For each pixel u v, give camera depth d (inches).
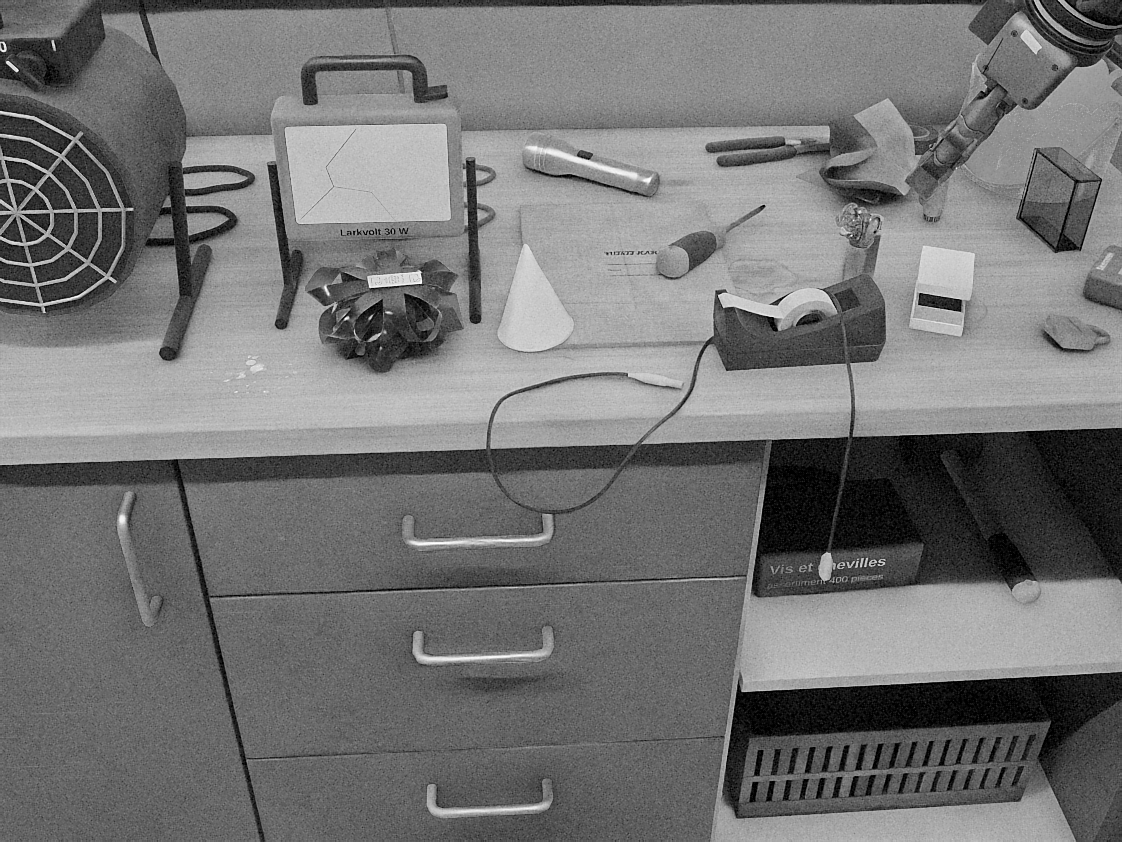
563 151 55.69
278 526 44.11
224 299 47.26
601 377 43.12
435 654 48.61
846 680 53.20
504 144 59.76
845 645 54.53
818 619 55.85
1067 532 60.98
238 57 58.15
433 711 50.61
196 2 56.47
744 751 61.65
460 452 42.70
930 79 61.27
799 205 54.62
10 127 38.05
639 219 52.85
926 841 63.24
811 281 48.96
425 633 47.87
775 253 50.86
